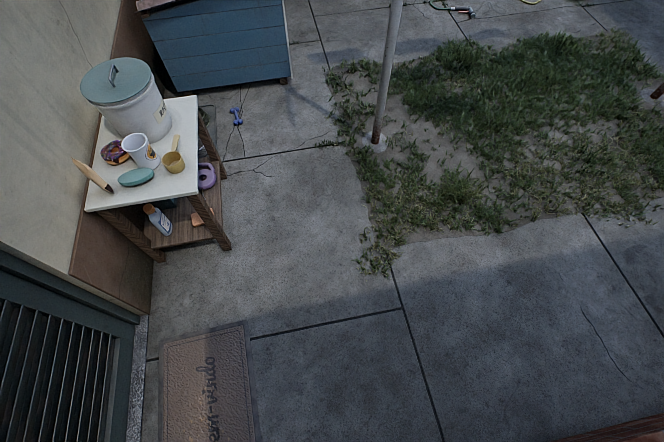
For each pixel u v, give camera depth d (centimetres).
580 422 135.3
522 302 159.4
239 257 171.8
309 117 220.5
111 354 136.6
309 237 177.1
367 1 287.5
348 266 169.0
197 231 160.5
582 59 245.8
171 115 144.2
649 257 170.1
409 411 137.7
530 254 171.4
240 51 207.7
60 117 120.5
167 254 173.0
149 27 185.6
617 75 237.6
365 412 137.6
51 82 119.0
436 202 187.1
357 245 174.6
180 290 163.5
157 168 130.1
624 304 158.5
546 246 173.5
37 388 97.3
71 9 139.6
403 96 225.6
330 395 140.7
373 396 140.4
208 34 195.1
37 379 97.1
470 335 152.2
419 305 159.0
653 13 275.5
